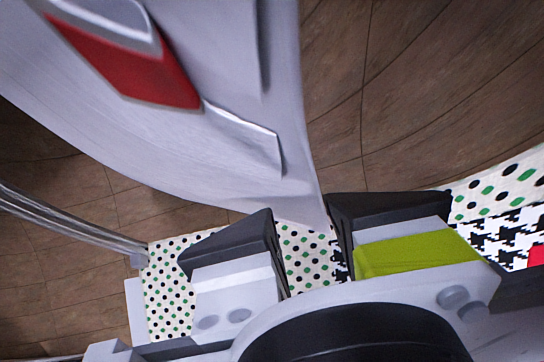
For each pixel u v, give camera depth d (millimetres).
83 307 1401
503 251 292
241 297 79
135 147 80
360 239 76
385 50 955
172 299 408
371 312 54
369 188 988
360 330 51
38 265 1450
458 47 917
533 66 885
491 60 901
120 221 1284
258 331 61
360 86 972
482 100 902
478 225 295
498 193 291
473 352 73
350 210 82
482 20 908
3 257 1494
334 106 993
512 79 891
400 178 958
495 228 291
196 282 82
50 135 1309
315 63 1003
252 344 63
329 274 346
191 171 86
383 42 956
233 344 71
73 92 63
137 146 78
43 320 1490
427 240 61
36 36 53
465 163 911
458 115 913
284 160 51
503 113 893
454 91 916
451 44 920
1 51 74
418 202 75
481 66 905
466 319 59
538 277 77
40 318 1494
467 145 909
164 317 416
